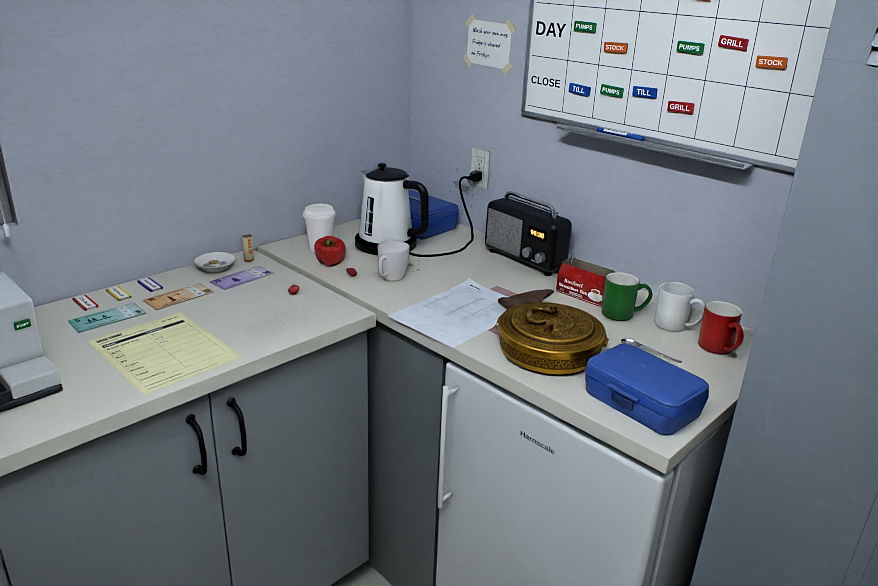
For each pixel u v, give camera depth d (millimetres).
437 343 1596
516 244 1972
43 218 1623
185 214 1873
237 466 1581
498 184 2135
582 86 1815
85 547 1370
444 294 1806
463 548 1755
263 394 1568
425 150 2319
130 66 1651
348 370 1737
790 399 1186
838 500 1174
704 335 1577
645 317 1729
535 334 1463
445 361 1640
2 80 1476
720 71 1565
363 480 1917
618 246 1894
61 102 1571
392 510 1967
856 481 1144
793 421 1193
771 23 1463
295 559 1823
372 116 2215
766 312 1175
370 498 2039
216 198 1922
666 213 1768
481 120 2114
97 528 1376
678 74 1635
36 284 1659
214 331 1588
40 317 1617
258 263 1945
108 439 1332
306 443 1714
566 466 1425
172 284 1803
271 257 2019
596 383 1375
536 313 1550
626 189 1830
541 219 1896
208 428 1490
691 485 1394
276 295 1767
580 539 1453
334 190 2203
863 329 1073
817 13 1398
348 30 2049
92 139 1644
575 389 1424
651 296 1701
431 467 1778
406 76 2261
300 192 2114
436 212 2153
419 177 2375
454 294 1808
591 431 1341
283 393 1609
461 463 1667
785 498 1241
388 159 2321
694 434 1299
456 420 1636
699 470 1399
